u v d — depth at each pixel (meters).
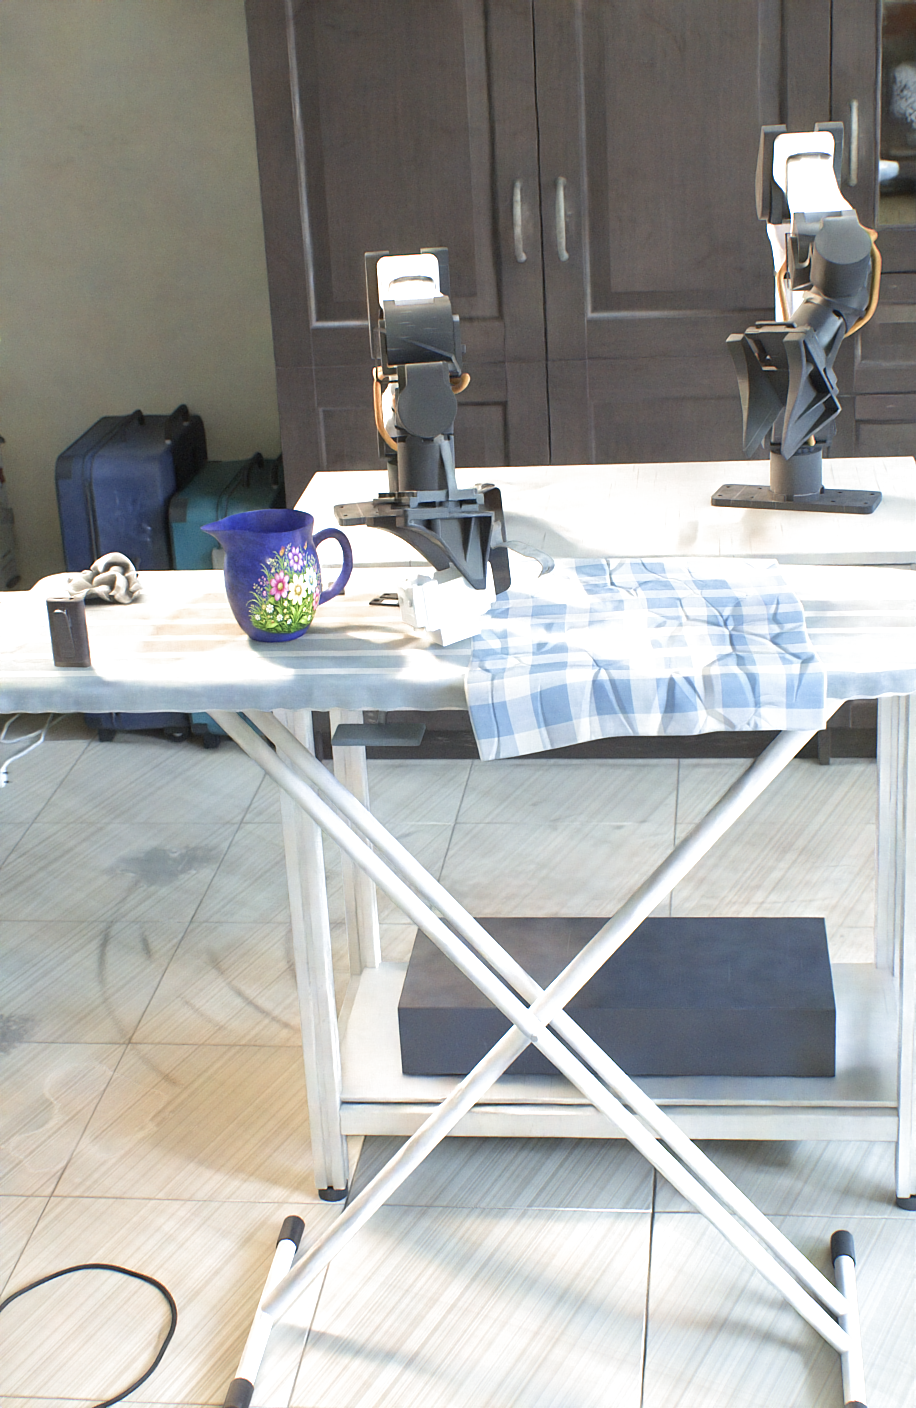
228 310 4.574
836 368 3.814
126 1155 2.977
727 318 3.807
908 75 3.627
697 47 3.651
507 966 2.421
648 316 3.825
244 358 4.608
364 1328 2.592
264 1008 3.345
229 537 2.166
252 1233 2.788
